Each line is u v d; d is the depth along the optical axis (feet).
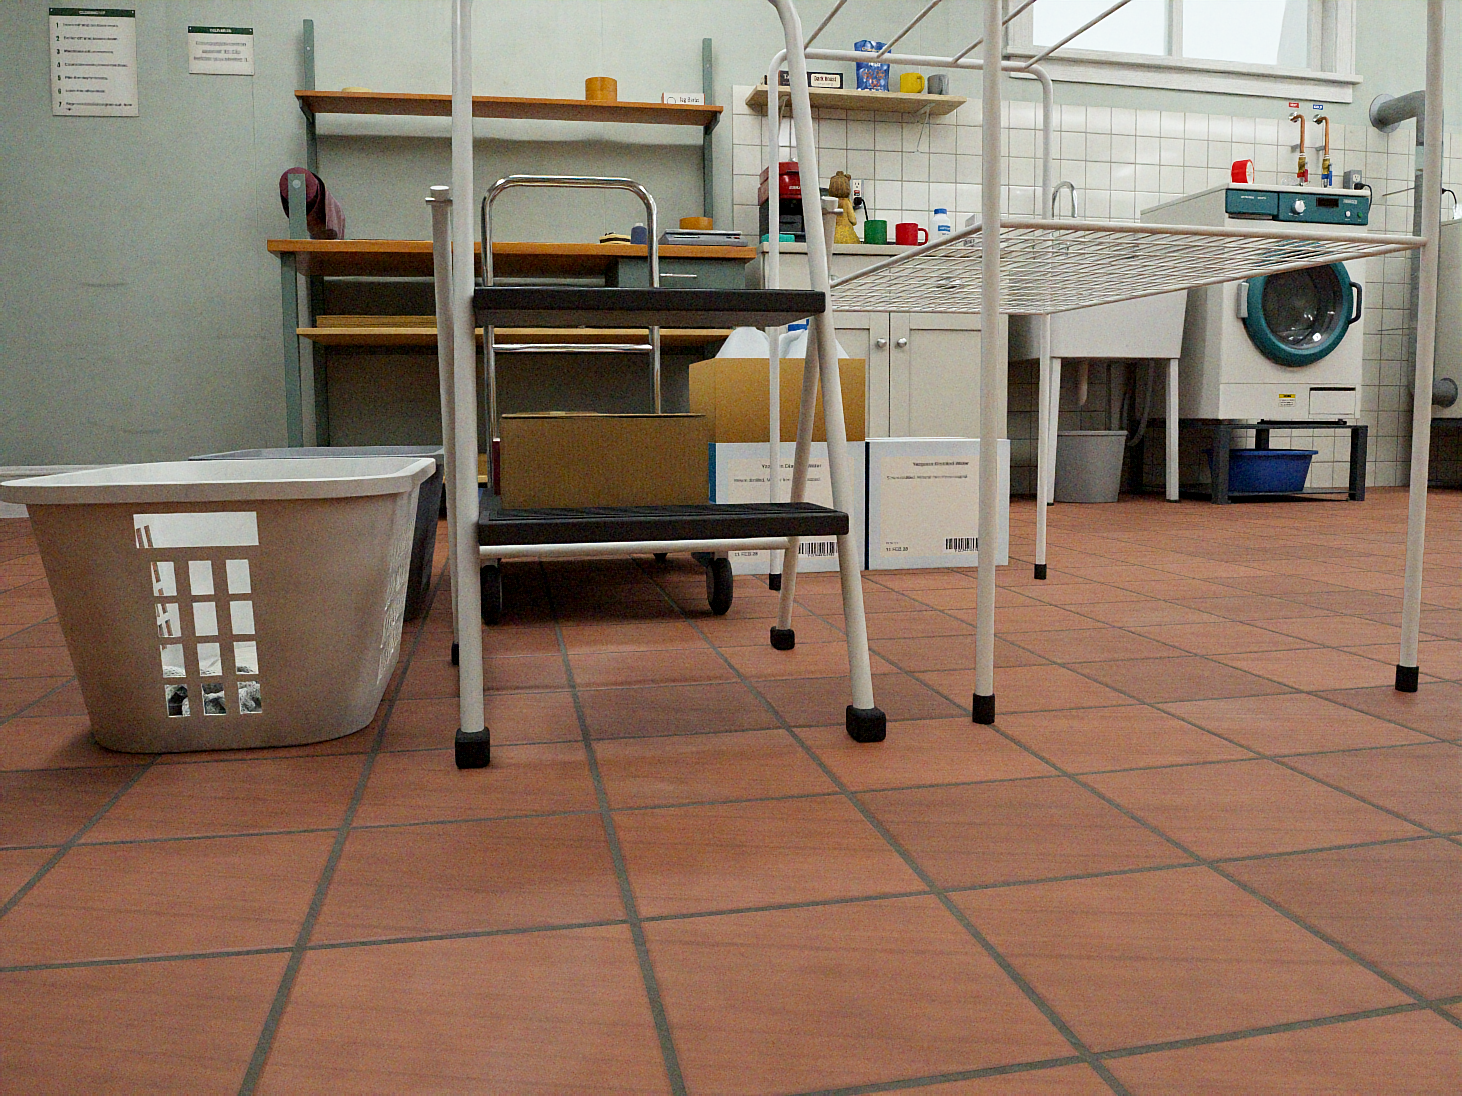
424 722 3.942
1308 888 2.485
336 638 3.626
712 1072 1.816
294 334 11.043
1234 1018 1.950
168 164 12.445
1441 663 4.692
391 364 13.151
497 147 13.129
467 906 2.449
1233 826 2.874
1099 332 12.795
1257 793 3.121
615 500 5.817
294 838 2.846
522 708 4.128
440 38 12.875
